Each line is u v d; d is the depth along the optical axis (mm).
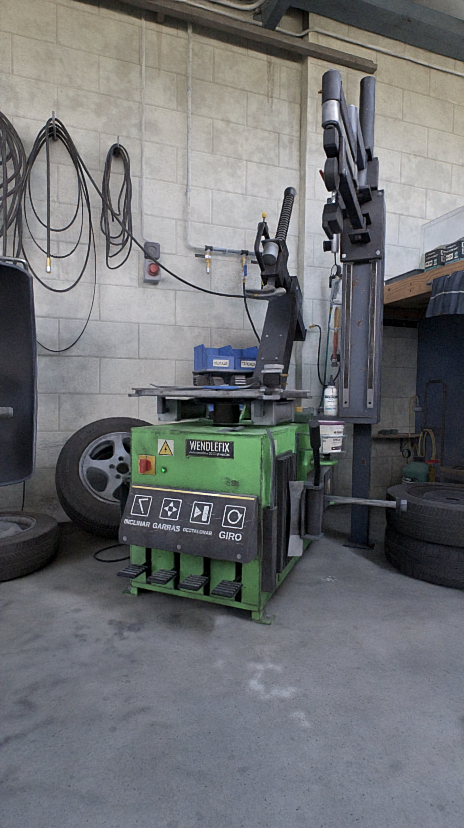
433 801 794
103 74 2406
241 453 1401
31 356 2260
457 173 3104
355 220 1662
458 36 2844
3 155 2151
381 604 1539
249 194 2709
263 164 2729
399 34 2835
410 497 1793
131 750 899
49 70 2321
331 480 1996
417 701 1054
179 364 2621
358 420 1926
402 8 2710
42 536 1789
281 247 2176
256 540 1381
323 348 2834
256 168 2713
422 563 1713
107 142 2431
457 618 1449
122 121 2450
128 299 2509
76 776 837
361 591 1639
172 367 2608
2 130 2145
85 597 1563
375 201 1821
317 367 2712
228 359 2404
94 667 1168
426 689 1097
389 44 2877
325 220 1468
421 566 1716
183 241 2592
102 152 2425
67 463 2149
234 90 2645
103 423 2333
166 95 2519
